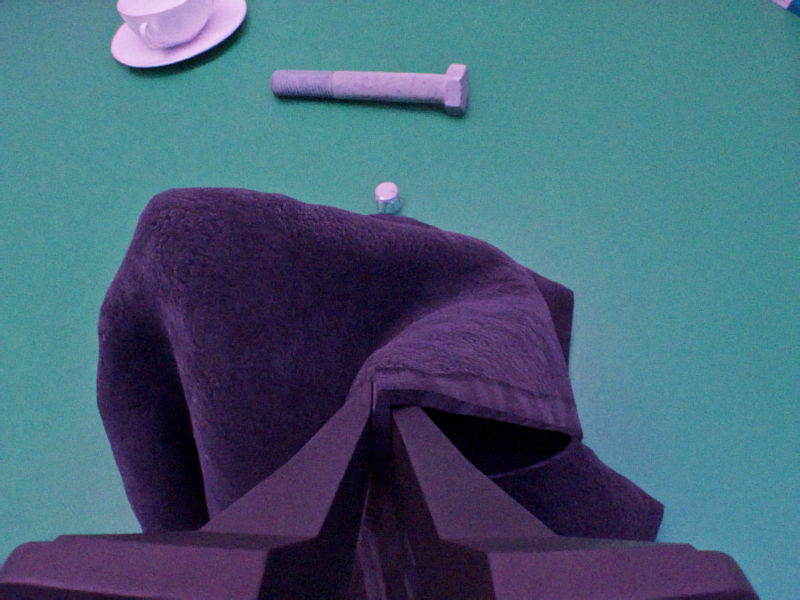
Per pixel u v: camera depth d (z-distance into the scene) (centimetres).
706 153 33.1
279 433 16.3
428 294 19.6
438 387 11.3
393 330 19.4
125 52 44.3
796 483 21.9
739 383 24.7
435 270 19.3
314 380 17.6
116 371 17.3
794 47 38.9
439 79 35.2
